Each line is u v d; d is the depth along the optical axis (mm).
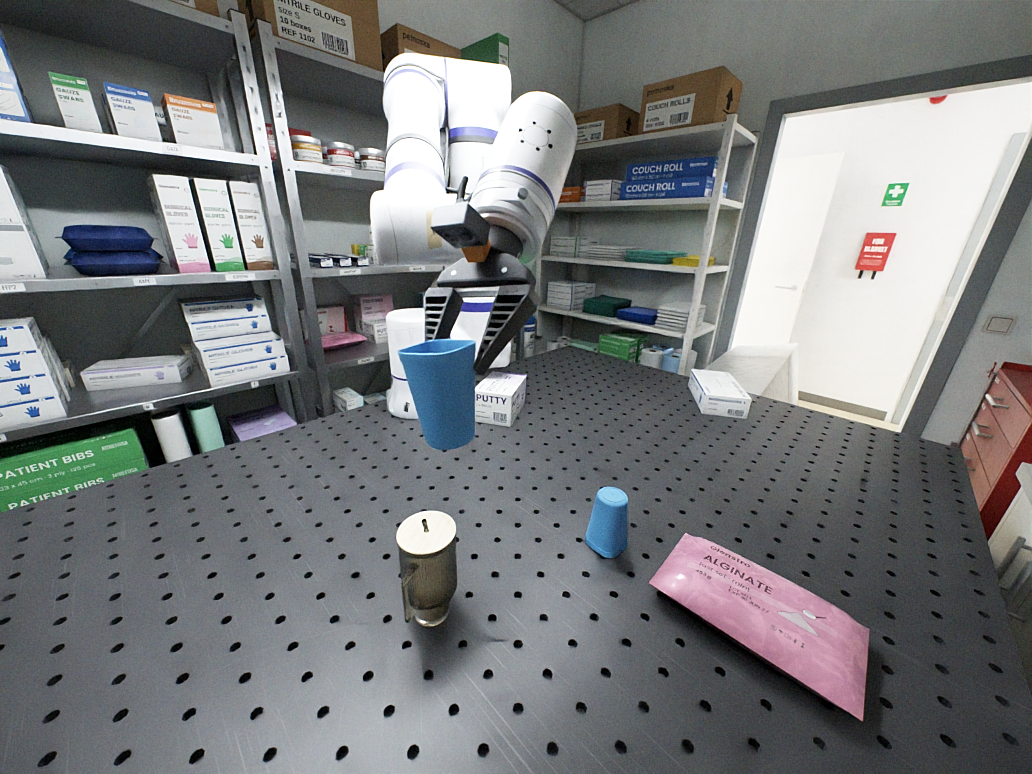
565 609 539
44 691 426
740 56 2082
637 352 2614
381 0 1714
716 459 919
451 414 350
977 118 2553
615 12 2468
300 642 485
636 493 788
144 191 1347
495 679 451
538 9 2323
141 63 1265
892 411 3200
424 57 838
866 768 385
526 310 376
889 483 847
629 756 388
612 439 995
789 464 908
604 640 499
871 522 726
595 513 629
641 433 1030
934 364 1843
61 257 1253
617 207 2400
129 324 1409
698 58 2217
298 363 1430
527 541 656
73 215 1248
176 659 462
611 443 976
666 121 2043
